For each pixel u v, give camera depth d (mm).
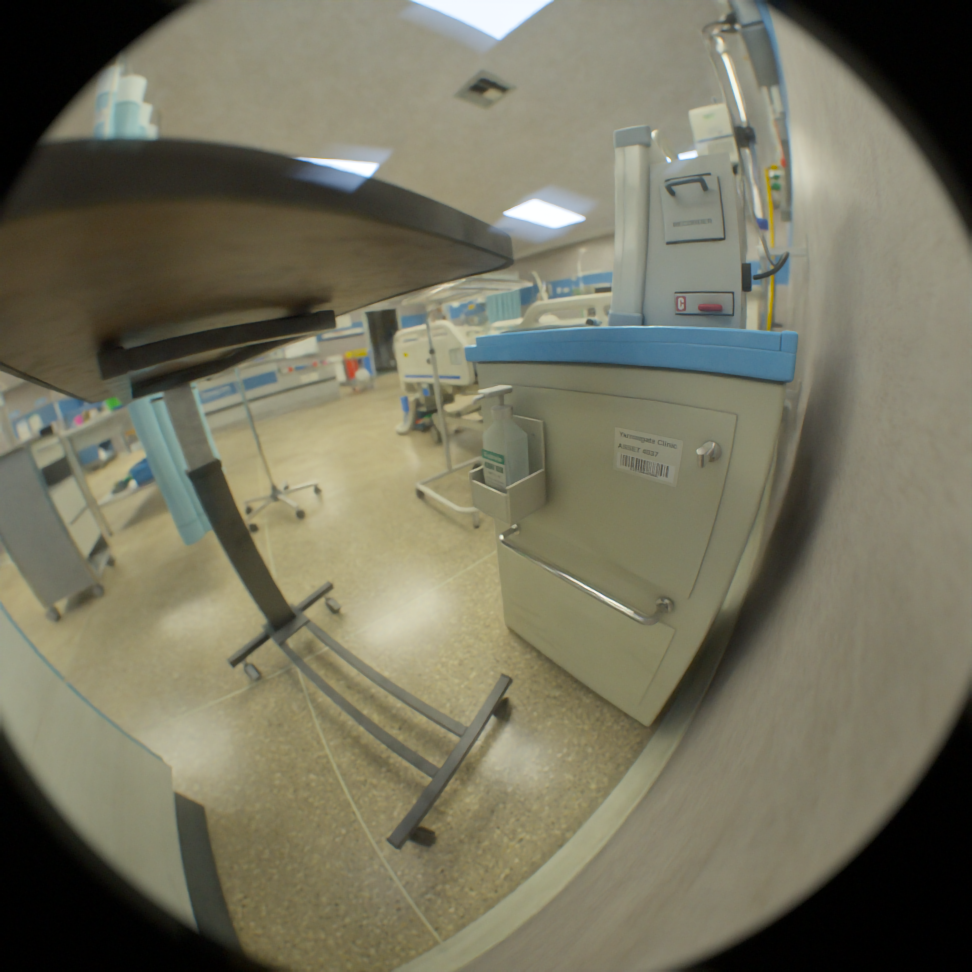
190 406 522
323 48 705
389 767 488
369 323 11685
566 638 609
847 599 95
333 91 1054
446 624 871
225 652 750
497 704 552
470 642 803
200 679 641
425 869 293
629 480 383
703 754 206
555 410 445
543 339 407
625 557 425
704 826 92
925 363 54
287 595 1014
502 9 612
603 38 749
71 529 811
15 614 605
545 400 453
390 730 571
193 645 756
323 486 1931
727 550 298
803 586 185
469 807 407
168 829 190
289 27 504
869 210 84
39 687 139
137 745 270
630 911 66
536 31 757
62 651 555
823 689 78
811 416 375
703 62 726
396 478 1918
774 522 583
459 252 204
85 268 55
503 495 463
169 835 181
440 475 1668
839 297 207
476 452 2175
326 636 733
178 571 1140
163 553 1285
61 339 90
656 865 97
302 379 5441
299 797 401
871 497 101
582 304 972
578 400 407
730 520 288
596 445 408
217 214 73
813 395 380
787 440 788
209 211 69
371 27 648
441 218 154
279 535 1413
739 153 365
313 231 118
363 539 1332
